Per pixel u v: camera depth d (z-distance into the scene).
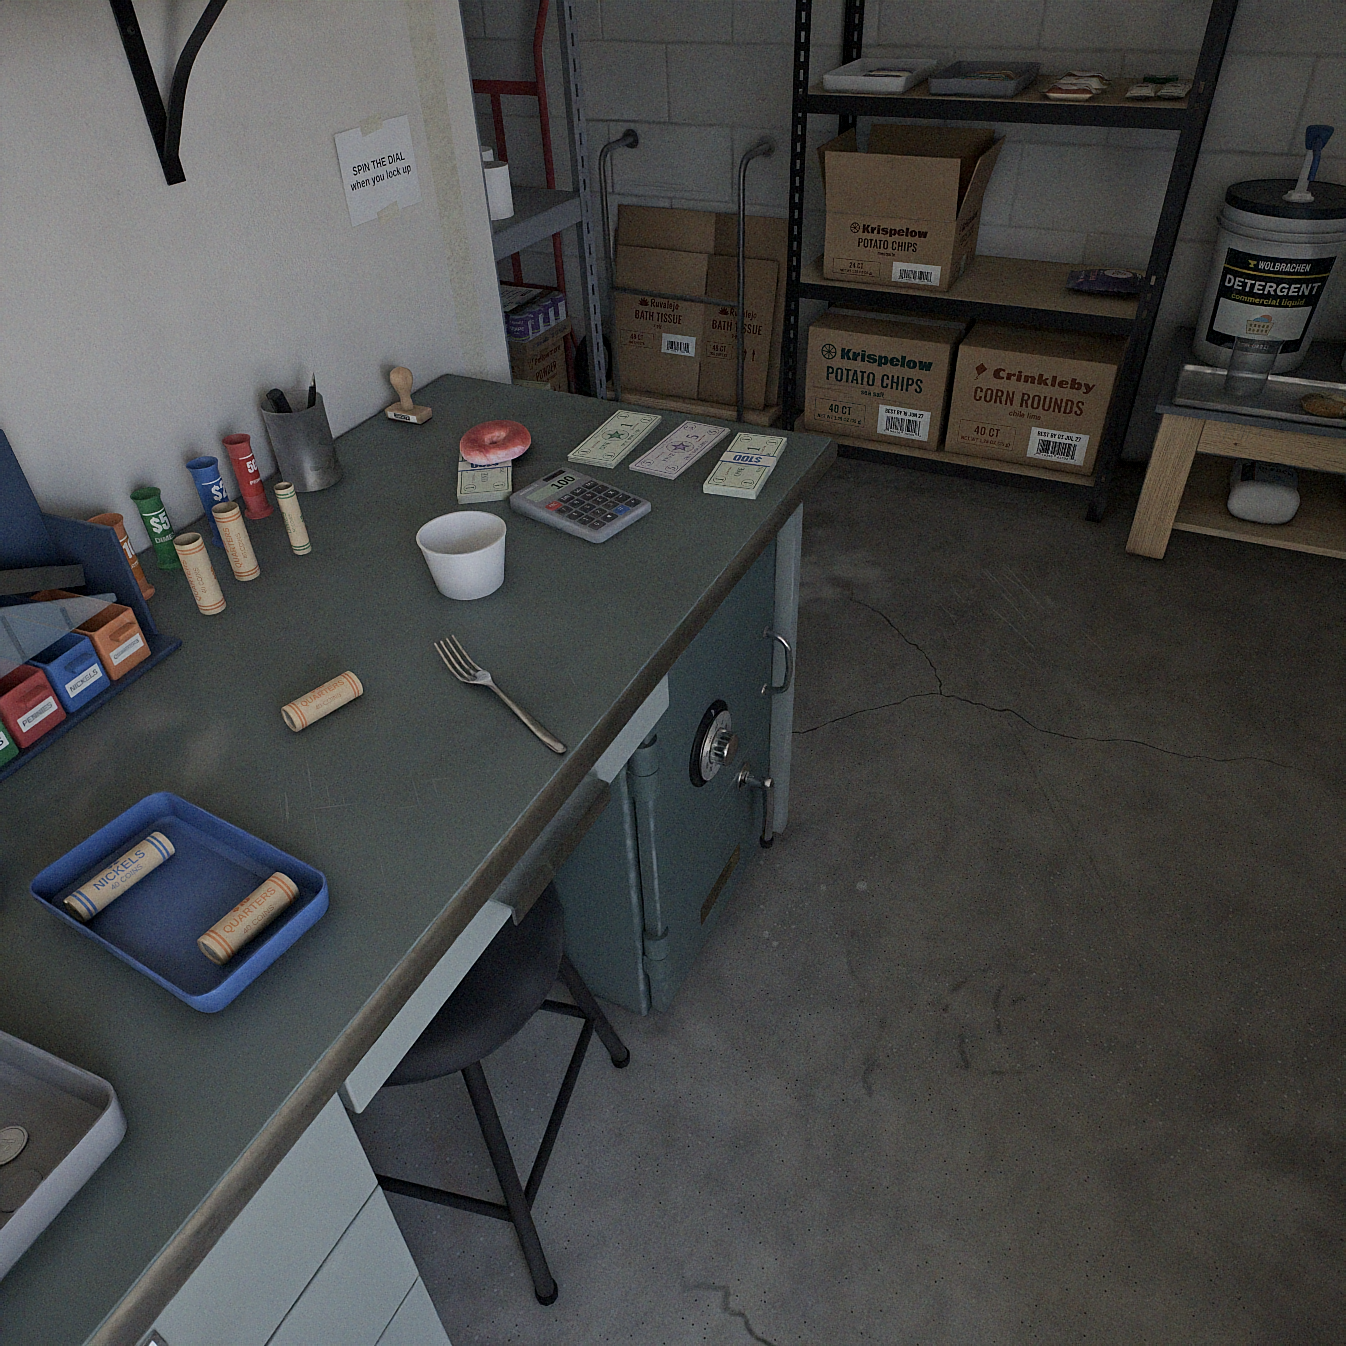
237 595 1.080
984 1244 1.250
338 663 0.977
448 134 1.460
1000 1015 1.502
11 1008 0.678
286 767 0.861
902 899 1.679
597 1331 1.187
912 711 2.061
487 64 3.080
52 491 1.056
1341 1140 1.338
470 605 1.050
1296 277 2.230
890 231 2.492
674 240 3.116
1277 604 2.321
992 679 2.136
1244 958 1.567
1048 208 2.634
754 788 1.643
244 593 1.083
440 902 0.739
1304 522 2.436
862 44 2.607
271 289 1.245
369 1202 0.775
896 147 2.672
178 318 1.139
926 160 2.333
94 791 0.844
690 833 1.399
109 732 0.905
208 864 0.770
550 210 1.780
